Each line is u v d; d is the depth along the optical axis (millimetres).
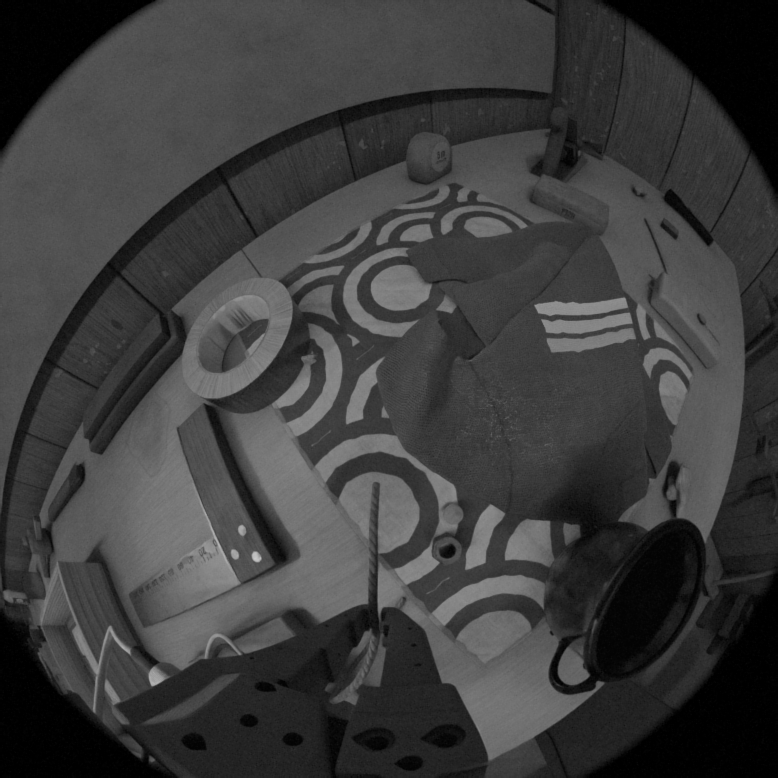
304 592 154
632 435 137
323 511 177
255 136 221
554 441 162
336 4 88
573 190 242
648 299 195
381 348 218
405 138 357
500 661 110
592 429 152
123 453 226
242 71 135
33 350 154
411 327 209
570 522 141
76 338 225
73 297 182
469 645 120
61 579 89
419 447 176
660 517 120
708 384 142
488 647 117
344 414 202
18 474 173
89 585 122
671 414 147
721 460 109
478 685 103
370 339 223
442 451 176
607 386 150
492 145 369
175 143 163
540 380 163
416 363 179
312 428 201
